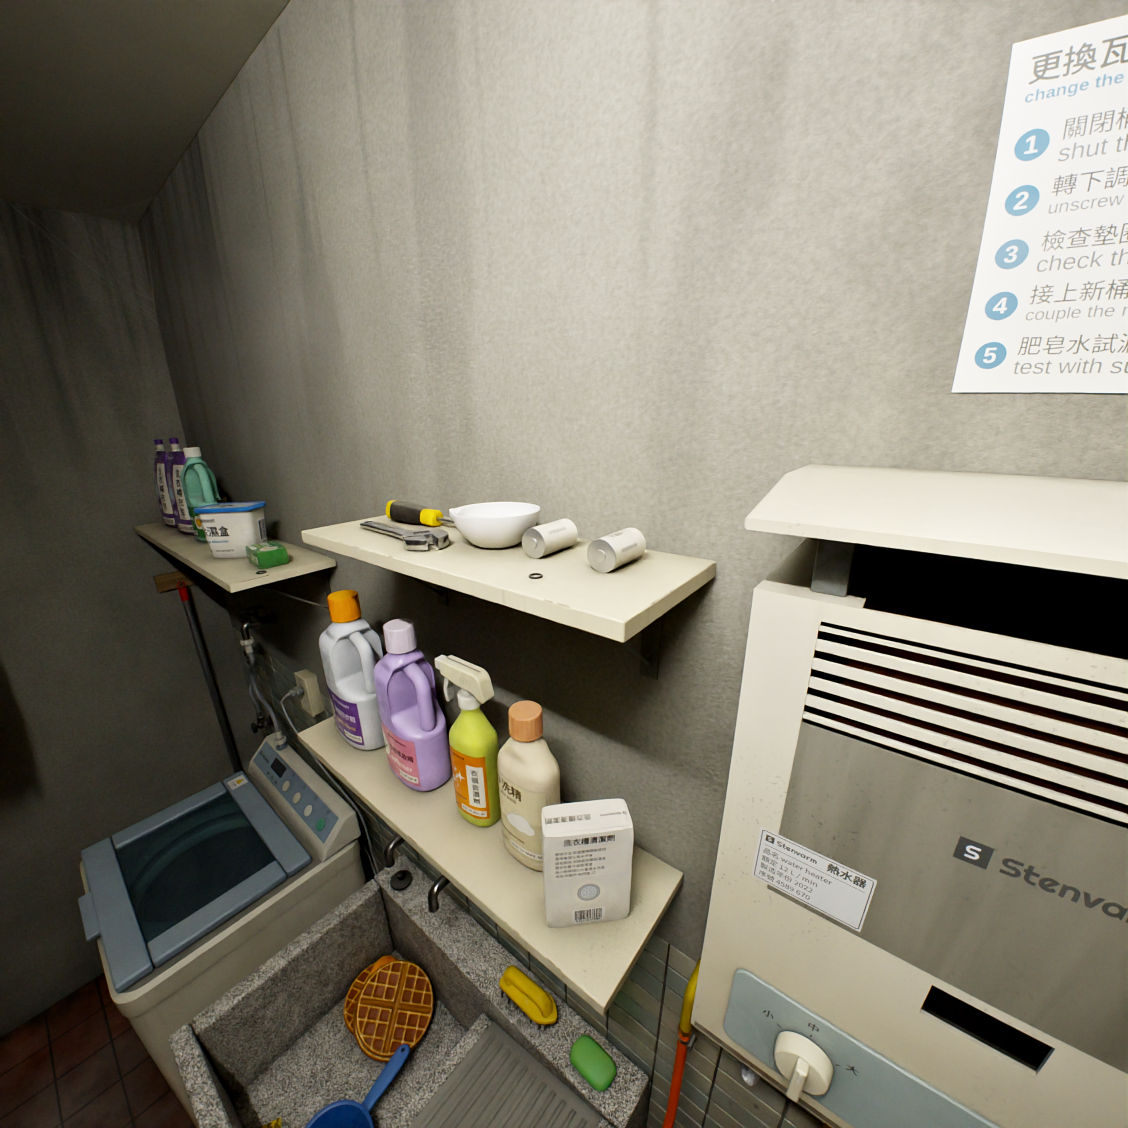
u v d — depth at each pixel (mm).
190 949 965
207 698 1795
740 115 355
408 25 535
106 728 1557
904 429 344
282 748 1470
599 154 435
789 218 354
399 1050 934
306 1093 922
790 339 377
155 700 1659
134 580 1552
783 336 380
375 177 643
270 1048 960
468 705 637
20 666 1361
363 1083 940
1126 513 206
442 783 767
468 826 690
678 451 466
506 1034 879
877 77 297
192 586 1691
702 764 546
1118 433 270
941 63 275
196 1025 842
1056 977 229
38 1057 1388
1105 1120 225
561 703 679
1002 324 292
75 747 1498
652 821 623
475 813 678
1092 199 249
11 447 1267
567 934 535
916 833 261
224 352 1163
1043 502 229
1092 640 237
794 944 335
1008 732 222
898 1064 302
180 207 1123
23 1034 1446
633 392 481
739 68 346
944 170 290
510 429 604
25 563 1333
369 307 728
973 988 259
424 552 526
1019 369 293
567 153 455
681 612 512
